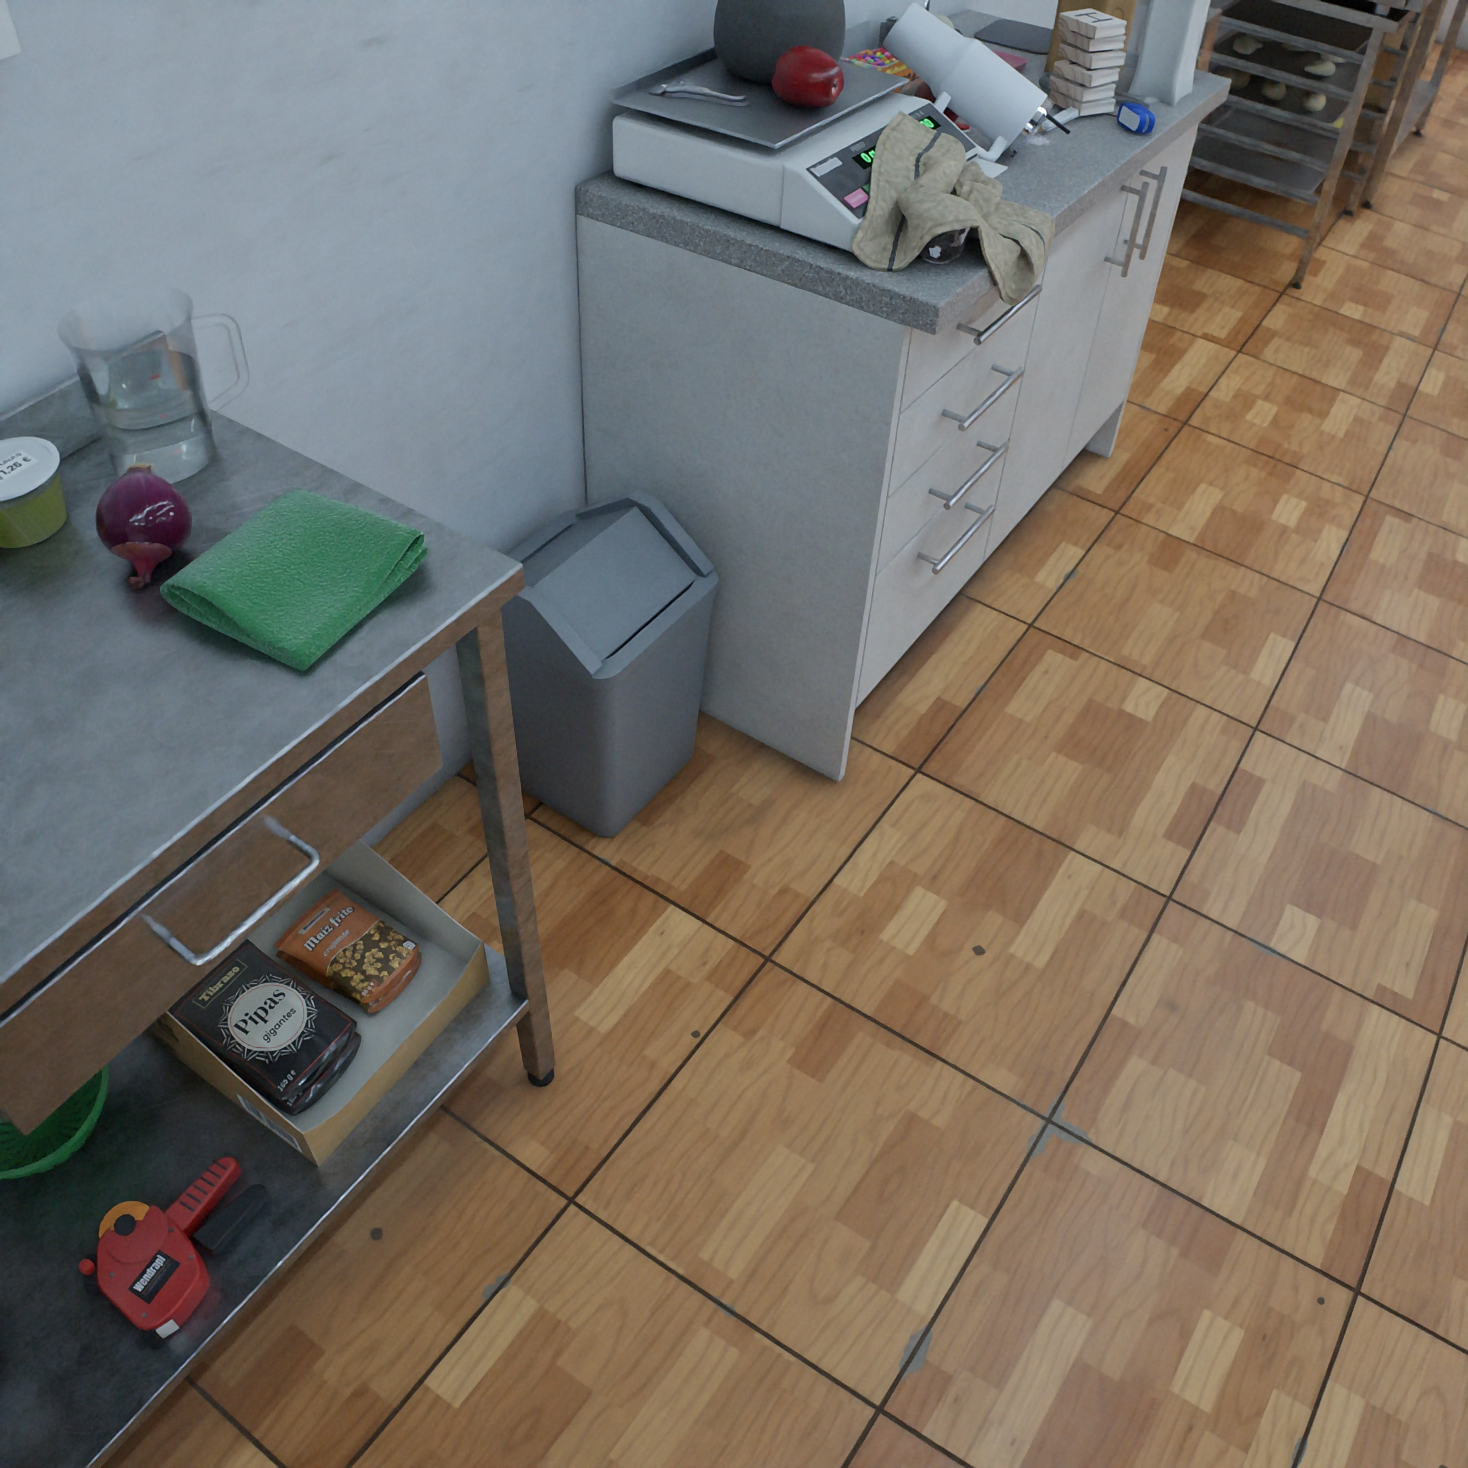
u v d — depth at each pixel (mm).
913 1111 1654
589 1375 1395
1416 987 1812
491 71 1424
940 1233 1535
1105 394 2490
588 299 1753
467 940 1478
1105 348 2337
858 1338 1439
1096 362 2323
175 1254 1213
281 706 933
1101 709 2206
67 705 924
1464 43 5542
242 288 1270
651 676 1790
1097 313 2186
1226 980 1815
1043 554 2510
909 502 1766
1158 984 1808
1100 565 2495
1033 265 1577
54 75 993
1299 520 2645
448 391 1622
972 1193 1574
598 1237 1515
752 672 2023
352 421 1498
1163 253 2420
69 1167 1306
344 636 990
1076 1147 1623
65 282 1093
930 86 1752
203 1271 1216
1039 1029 1749
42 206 1040
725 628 1999
